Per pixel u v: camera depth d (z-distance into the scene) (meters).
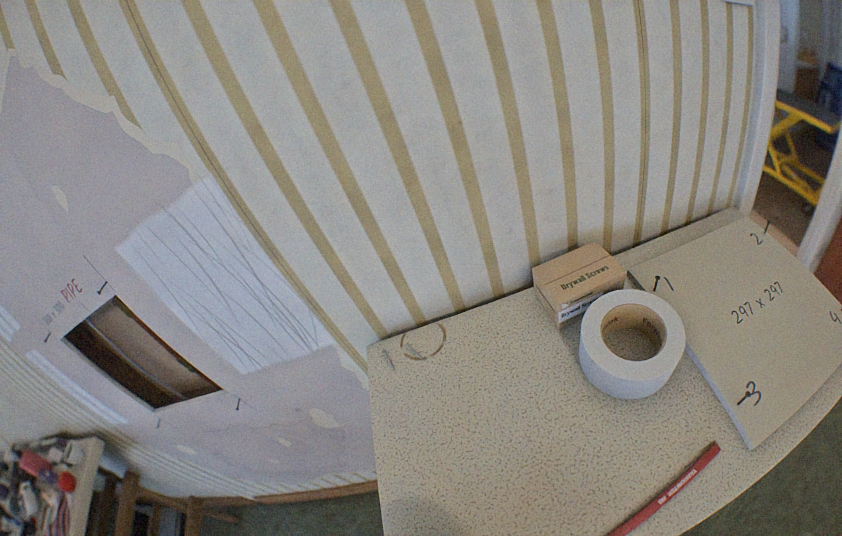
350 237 0.391
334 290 0.439
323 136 0.305
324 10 0.222
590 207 0.428
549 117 0.333
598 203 0.425
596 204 0.426
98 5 0.129
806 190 1.236
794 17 0.995
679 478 0.230
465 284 0.478
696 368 0.304
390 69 0.274
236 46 0.222
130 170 0.260
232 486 0.961
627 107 0.333
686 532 0.639
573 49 0.281
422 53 0.269
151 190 0.284
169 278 0.364
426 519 0.290
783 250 0.335
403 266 0.436
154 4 0.161
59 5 0.099
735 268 0.355
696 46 0.276
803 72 1.333
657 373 0.279
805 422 0.193
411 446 0.357
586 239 0.466
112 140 0.230
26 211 0.218
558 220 0.433
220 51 0.219
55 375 0.428
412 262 0.434
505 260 0.463
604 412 0.316
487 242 0.436
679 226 0.488
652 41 0.275
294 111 0.280
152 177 0.275
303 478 0.937
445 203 0.386
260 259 0.381
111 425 0.592
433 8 0.240
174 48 0.200
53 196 0.230
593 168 0.386
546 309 0.431
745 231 0.389
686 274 0.383
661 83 0.313
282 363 0.521
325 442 0.754
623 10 0.250
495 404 0.366
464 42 0.267
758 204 1.415
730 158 0.405
